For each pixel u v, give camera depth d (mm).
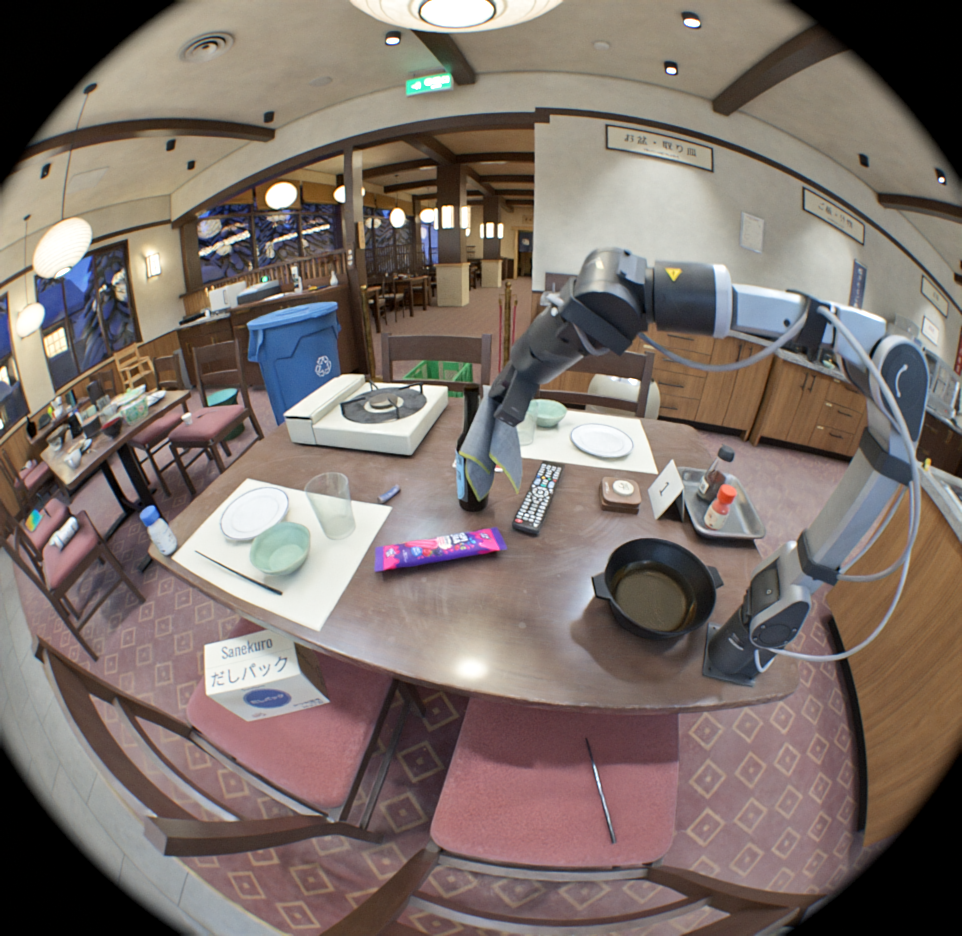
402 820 590
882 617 570
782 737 622
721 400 2183
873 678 492
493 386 433
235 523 561
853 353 138
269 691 442
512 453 479
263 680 429
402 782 695
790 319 164
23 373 1053
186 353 3109
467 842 331
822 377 1757
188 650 922
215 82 696
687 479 681
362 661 380
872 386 131
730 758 637
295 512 607
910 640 376
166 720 366
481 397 1331
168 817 94
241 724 452
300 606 438
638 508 601
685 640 388
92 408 1127
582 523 592
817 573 219
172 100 592
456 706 918
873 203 954
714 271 184
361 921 81
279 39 562
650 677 351
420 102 1752
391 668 375
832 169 1035
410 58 1212
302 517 596
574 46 1006
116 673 694
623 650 389
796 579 241
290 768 404
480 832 347
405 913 313
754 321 181
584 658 385
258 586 458
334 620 426
